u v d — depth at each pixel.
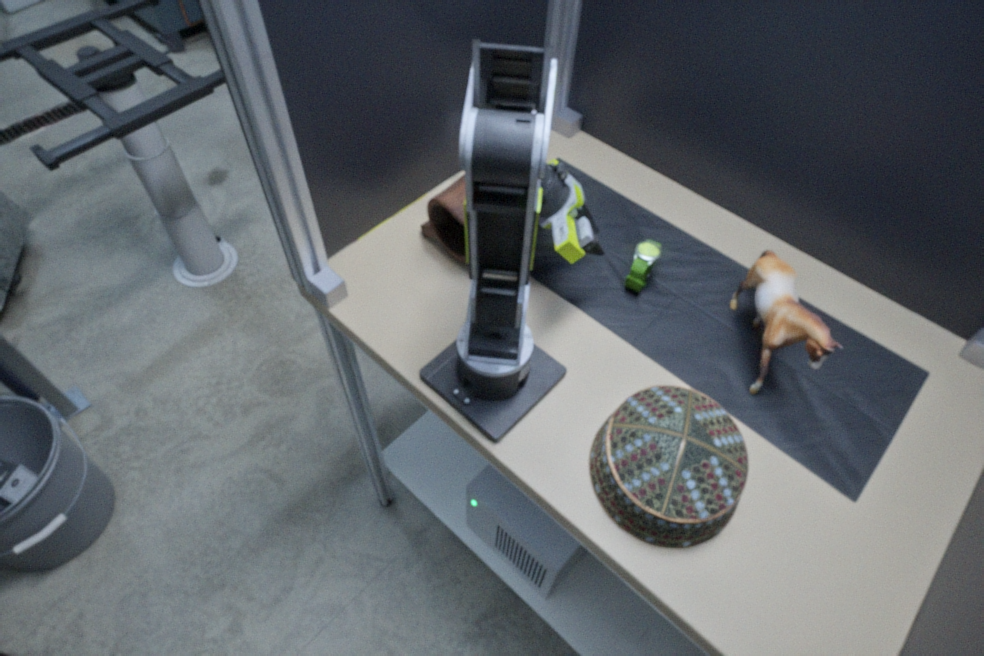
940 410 0.803
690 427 0.686
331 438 1.748
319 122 0.778
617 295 0.911
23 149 2.500
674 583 0.666
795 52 0.806
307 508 1.624
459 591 1.505
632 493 0.665
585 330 0.872
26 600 1.475
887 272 0.895
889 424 0.788
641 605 1.280
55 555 1.476
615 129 1.095
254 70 0.635
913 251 0.851
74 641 1.424
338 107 0.787
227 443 1.732
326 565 1.537
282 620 1.458
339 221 0.914
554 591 1.294
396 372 0.832
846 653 0.628
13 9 3.138
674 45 0.920
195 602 1.478
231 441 1.736
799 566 0.679
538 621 1.467
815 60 0.795
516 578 1.309
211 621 1.453
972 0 0.655
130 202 2.323
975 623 0.547
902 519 0.713
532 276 0.930
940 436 0.780
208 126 2.617
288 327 1.982
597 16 0.983
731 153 0.960
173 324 1.980
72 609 1.464
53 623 1.446
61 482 1.381
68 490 1.409
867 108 0.785
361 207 0.933
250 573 1.521
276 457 1.710
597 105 1.091
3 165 2.437
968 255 0.805
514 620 1.468
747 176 0.964
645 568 0.675
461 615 1.472
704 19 0.865
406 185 0.984
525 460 0.750
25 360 1.565
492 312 0.702
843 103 0.802
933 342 0.870
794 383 0.823
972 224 0.780
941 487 0.738
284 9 0.654
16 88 2.757
